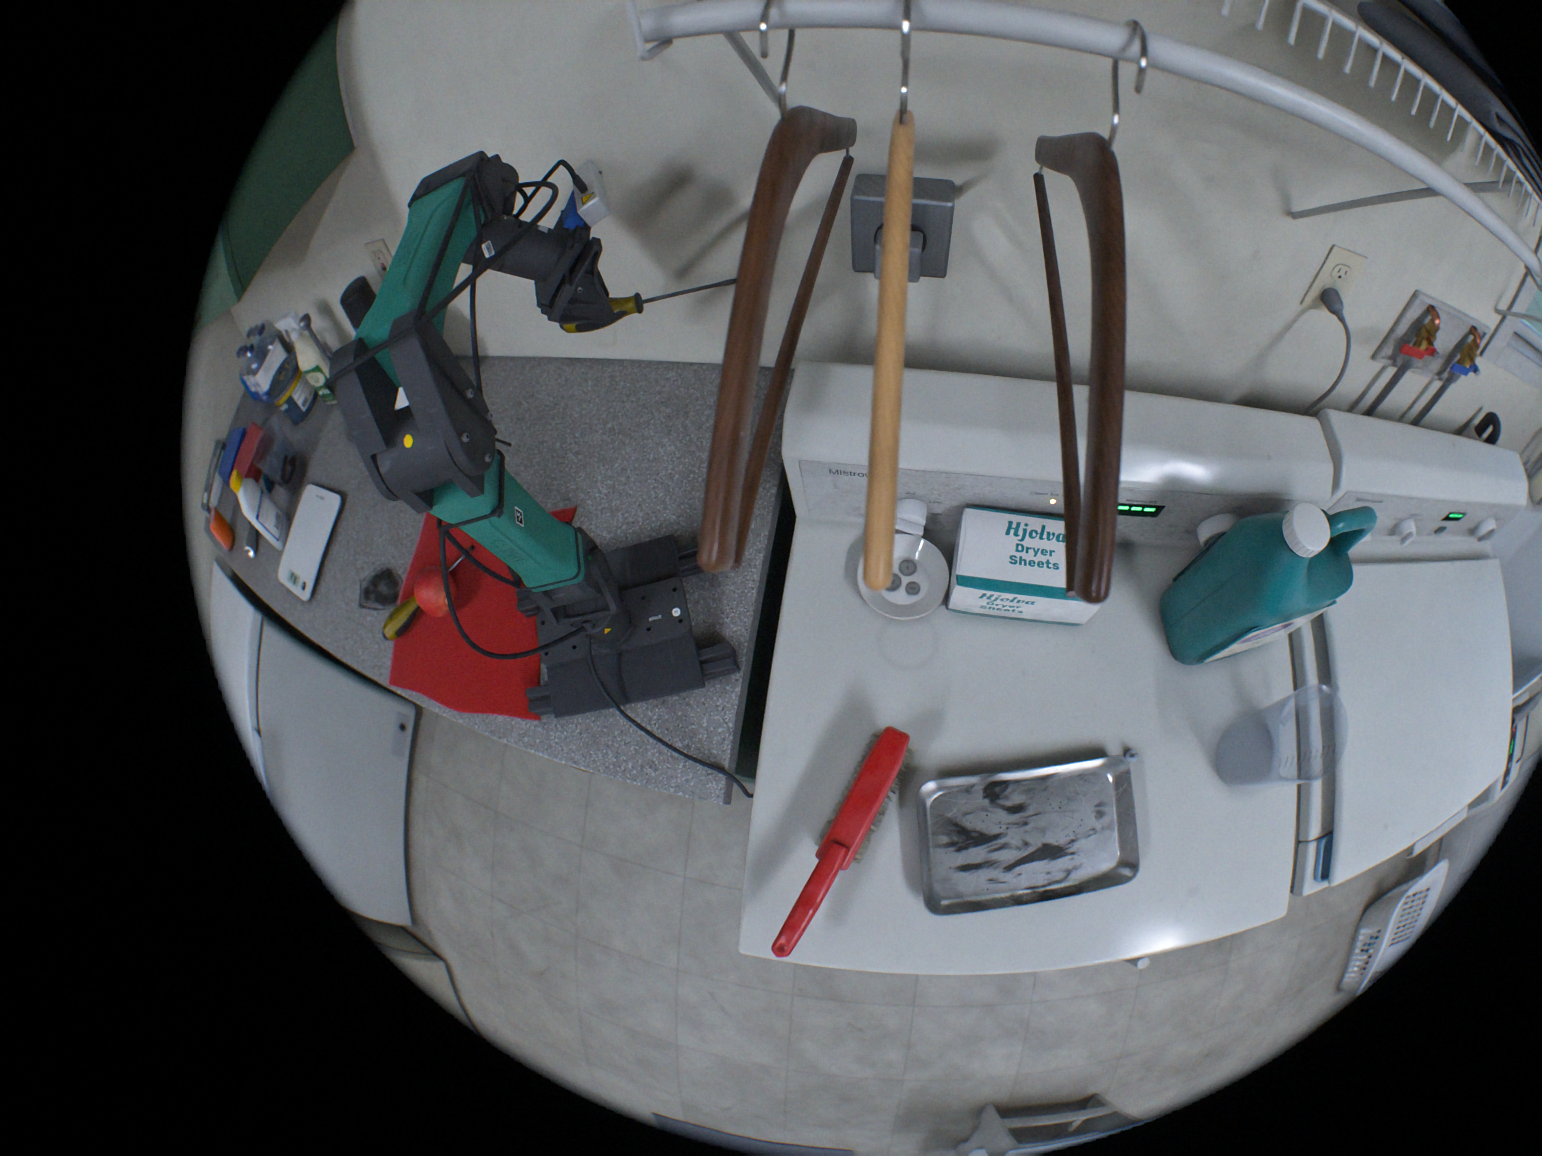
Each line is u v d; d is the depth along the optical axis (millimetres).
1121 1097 693
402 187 593
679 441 832
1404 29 224
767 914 499
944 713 639
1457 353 669
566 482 788
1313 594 507
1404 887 930
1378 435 660
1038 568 643
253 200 273
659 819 1278
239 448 731
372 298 707
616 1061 750
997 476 644
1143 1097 660
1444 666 592
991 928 496
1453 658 596
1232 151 528
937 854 546
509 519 404
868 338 850
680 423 849
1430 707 559
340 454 792
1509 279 500
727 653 646
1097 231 295
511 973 878
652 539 708
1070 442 353
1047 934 488
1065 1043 908
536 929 1013
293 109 274
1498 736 483
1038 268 716
